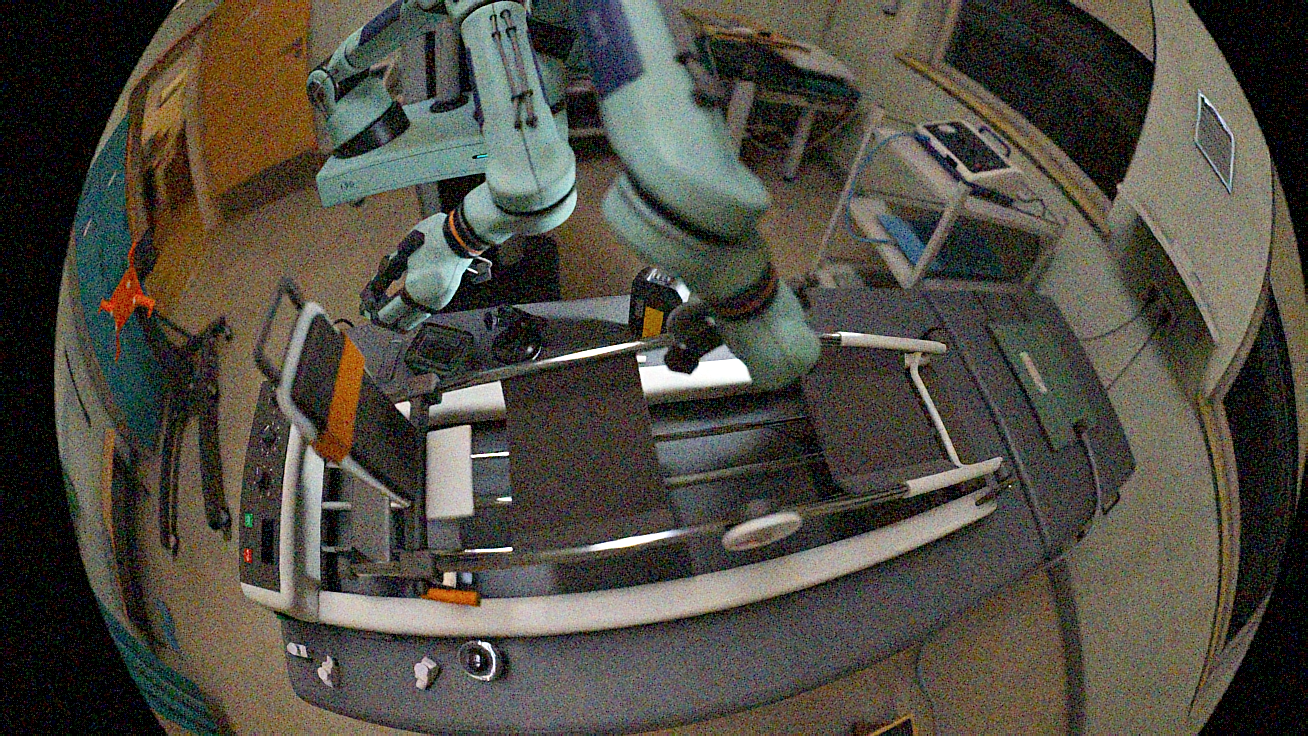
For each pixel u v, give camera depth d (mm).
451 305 1167
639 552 532
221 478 895
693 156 243
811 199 2248
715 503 583
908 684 948
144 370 665
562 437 466
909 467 514
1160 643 411
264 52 924
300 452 406
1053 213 1112
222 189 1464
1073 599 1007
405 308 442
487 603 416
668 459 610
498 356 642
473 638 430
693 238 260
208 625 519
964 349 845
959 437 641
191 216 1748
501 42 350
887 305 867
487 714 374
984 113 1259
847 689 944
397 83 1508
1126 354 879
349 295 1467
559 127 696
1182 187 439
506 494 547
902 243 1211
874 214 1313
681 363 393
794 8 1979
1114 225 838
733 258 287
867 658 475
